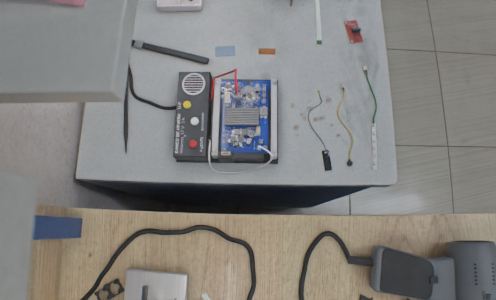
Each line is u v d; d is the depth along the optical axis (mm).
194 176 567
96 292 472
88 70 177
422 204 1381
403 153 1431
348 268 483
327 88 597
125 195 863
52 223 421
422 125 1457
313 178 563
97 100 188
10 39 183
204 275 484
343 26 625
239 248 492
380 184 559
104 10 186
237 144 534
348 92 595
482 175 1403
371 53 612
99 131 587
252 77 604
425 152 1430
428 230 492
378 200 1389
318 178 563
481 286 408
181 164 572
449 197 1385
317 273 483
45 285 447
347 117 585
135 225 501
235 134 548
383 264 451
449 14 1580
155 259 490
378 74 602
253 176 566
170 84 604
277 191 685
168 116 591
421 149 1433
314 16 630
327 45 616
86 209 508
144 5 642
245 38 621
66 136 577
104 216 505
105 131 587
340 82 600
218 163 571
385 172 563
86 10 186
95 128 588
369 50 613
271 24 627
